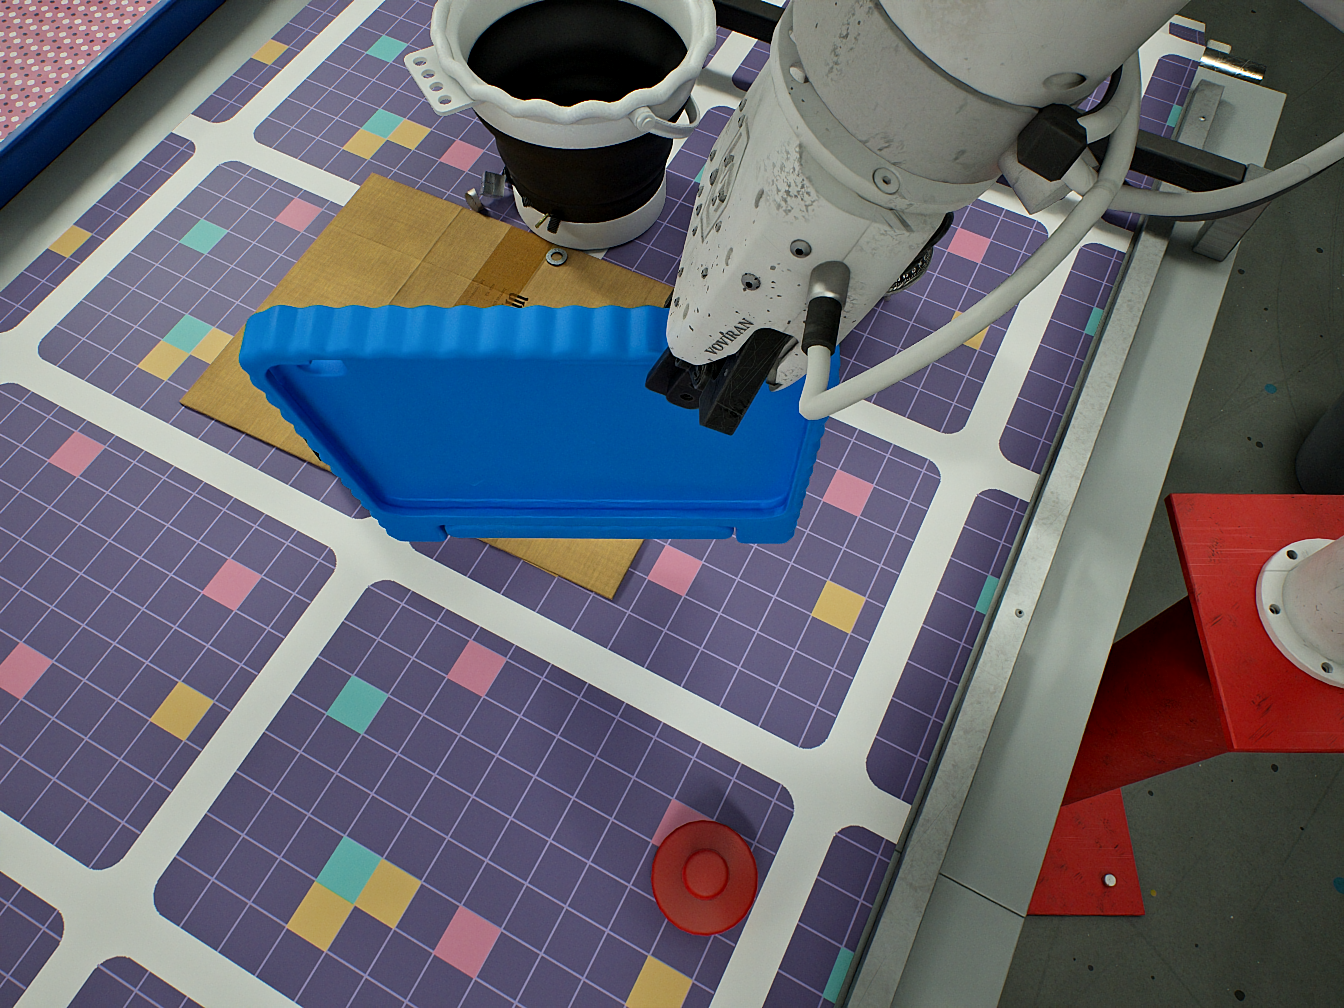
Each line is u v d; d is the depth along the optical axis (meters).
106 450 0.752
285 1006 0.577
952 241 0.857
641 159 0.762
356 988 0.581
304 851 0.617
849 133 0.233
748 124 0.282
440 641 0.682
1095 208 0.210
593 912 0.602
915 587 0.704
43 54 0.951
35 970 0.584
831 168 0.232
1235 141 0.917
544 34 0.811
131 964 0.586
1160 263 0.830
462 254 0.840
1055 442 0.762
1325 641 0.685
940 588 0.704
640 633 0.686
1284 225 2.026
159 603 0.694
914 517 0.730
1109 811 1.463
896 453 0.756
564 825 0.626
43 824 0.623
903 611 0.695
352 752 0.646
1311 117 2.176
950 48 0.192
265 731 0.652
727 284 0.266
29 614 0.689
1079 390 0.782
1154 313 0.822
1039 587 0.690
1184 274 0.842
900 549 0.718
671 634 0.686
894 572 0.709
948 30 0.189
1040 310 0.822
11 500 0.731
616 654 0.679
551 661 0.676
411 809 0.629
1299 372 1.853
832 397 0.230
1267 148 0.913
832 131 0.232
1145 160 0.804
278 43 0.971
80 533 0.719
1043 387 0.786
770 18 0.867
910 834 0.619
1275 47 2.284
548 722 0.656
